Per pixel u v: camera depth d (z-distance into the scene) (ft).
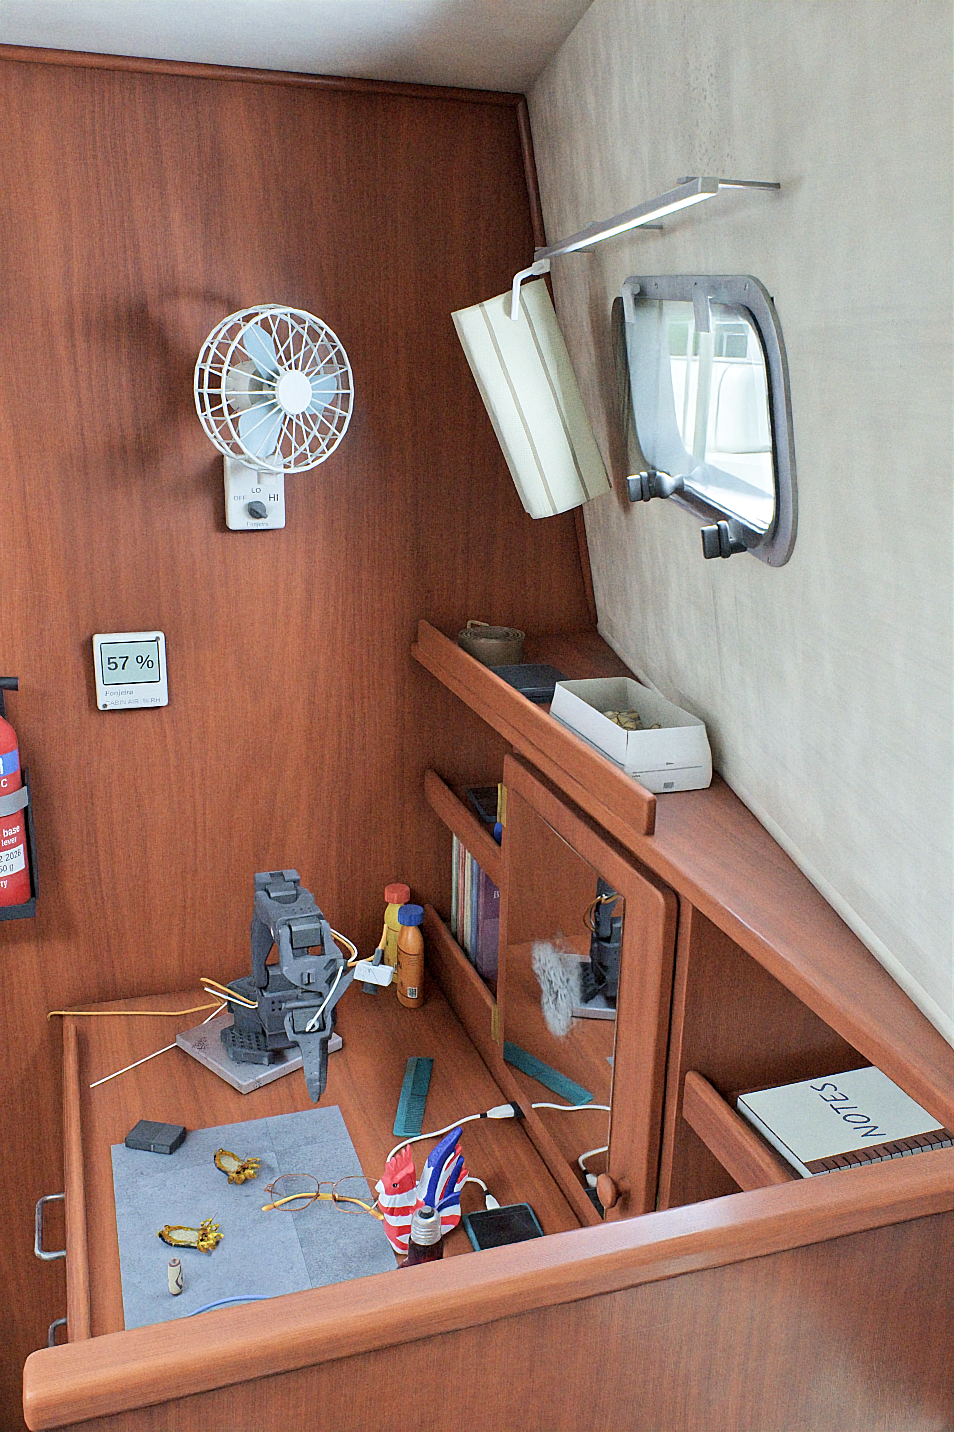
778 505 2.704
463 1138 4.574
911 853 2.388
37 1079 5.458
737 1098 3.386
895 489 2.133
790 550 2.733
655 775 3.638
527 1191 4.298
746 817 3.497
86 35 4.121
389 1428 1.760
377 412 5.096
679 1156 3.427
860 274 2.105
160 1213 4.142
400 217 4.902
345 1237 4.052
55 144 4.441
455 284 5.049
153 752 5.202
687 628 3.906
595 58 3.658
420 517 5.286
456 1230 4.101
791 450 2.598
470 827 5.022
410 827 5.700
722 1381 1.959
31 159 4.430
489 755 5.726
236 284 4.775
